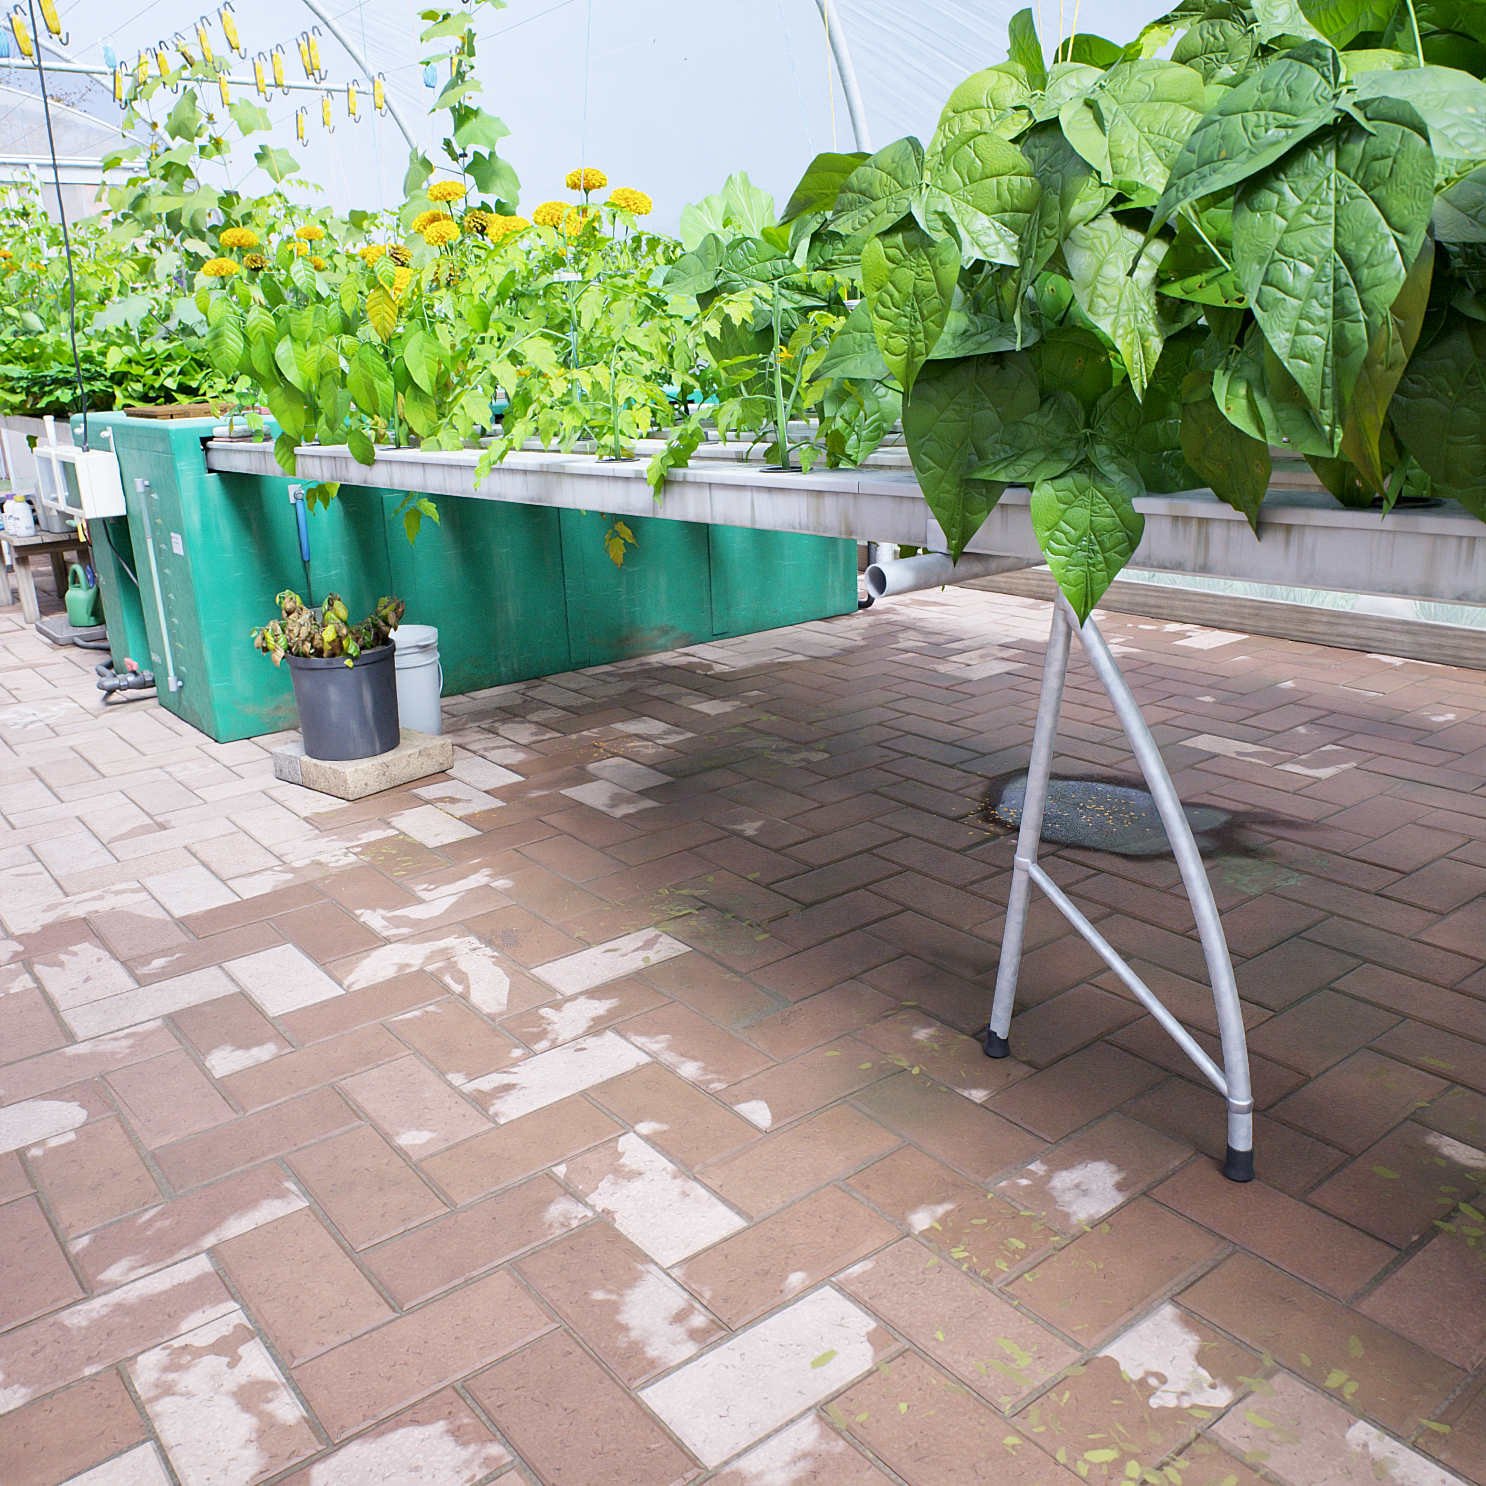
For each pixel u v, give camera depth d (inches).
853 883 85.37
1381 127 25.63
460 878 88.99
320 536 123.46
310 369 84.52
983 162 38.16
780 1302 48.90
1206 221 37.59
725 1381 45.23
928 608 167.50
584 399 98.27
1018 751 110.19
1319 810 94.45
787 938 78.05
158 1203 56.27
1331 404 26.65
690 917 81.46
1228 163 27.81
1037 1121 59.13
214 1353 47.46
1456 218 31.64
